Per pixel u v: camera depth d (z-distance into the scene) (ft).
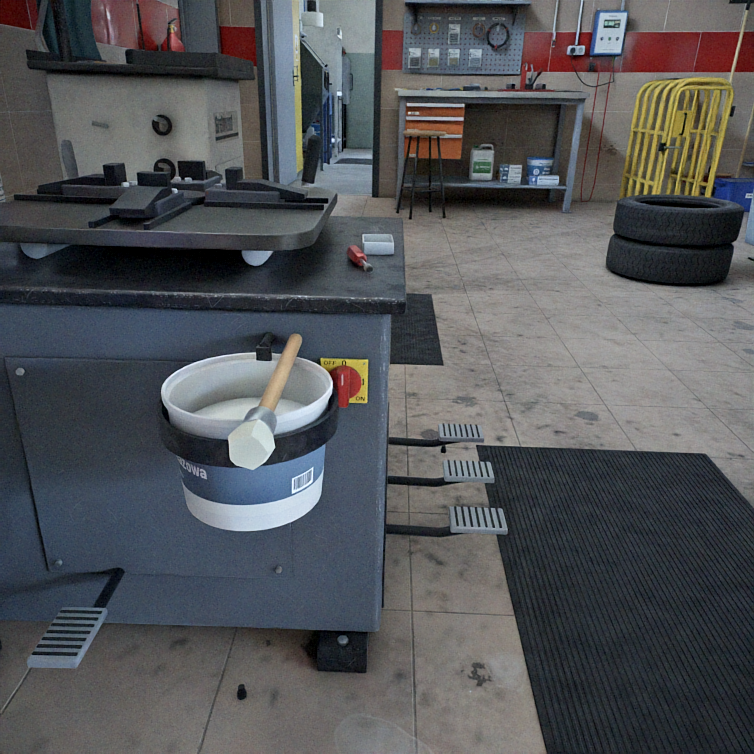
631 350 8.091
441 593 4.059
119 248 3.484
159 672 3.481
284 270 3.131
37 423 3.069
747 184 17.988
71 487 3.200
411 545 4.484
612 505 4.954
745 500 5.075
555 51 18.340
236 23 18.356
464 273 11.520
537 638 3.722
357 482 3.149
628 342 8.358
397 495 5.042
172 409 2.280
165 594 3.454
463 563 4.323
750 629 3.838
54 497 3.225
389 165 19.644
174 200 3.258
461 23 18.155
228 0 18.152
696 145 17.668
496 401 6.650
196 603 3.471
